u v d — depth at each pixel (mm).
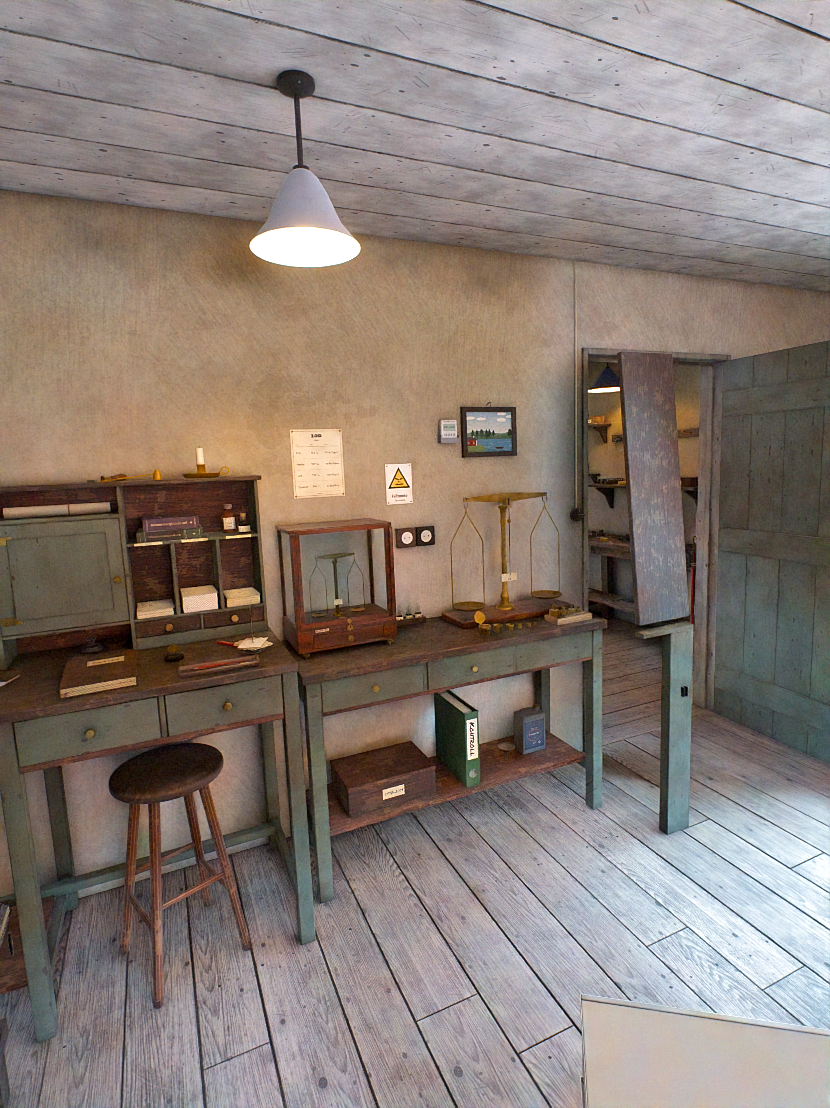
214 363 2184
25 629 1860
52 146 1640
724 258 2831
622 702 3718
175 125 1562
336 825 2198
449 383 2582
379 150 1728
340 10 1189
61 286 1966
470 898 2111
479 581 2752
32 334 1947
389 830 2519
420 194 2026
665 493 2305
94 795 2172
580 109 1562
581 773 2909
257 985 1792
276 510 2334
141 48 1273
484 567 2755
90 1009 1732
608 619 5586
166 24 1208
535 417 2783
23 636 1860
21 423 1960
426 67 1371
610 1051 878
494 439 2690
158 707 1808
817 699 2903
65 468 2025
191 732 1718
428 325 2514
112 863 2223
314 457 2372
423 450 2565
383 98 1482
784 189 2097
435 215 2202
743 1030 901
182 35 1240
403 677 2149
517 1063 1529
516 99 1508
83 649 1996
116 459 2086
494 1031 1617
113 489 2078
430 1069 1523
